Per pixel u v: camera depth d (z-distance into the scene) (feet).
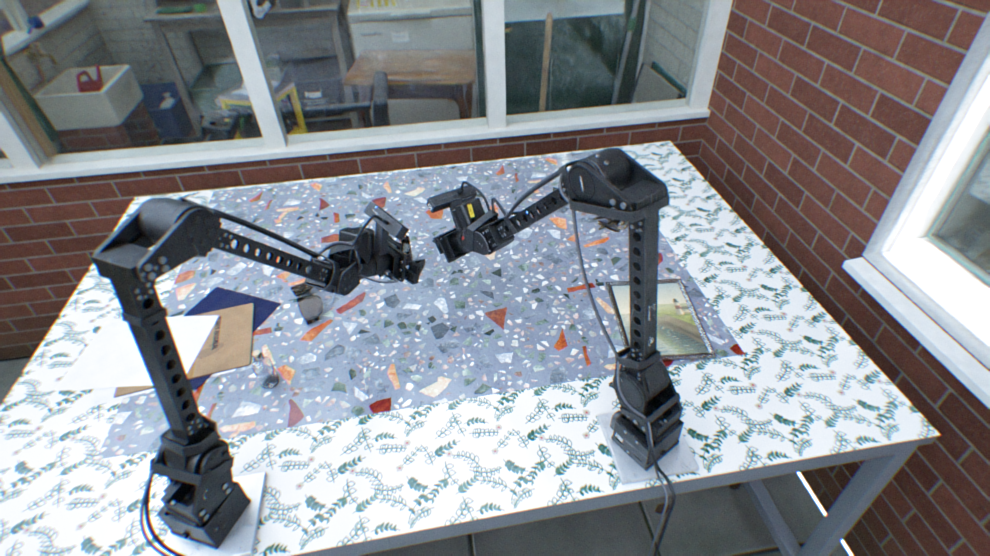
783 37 5.856
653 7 8.843
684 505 6.254
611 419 3.460
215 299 4.719
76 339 4.400
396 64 10.328
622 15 9.161
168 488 3.001
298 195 5.995
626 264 4.963
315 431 3.687
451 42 12.712
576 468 3.437
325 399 3.884
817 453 3.486
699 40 7.109
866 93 4.873
